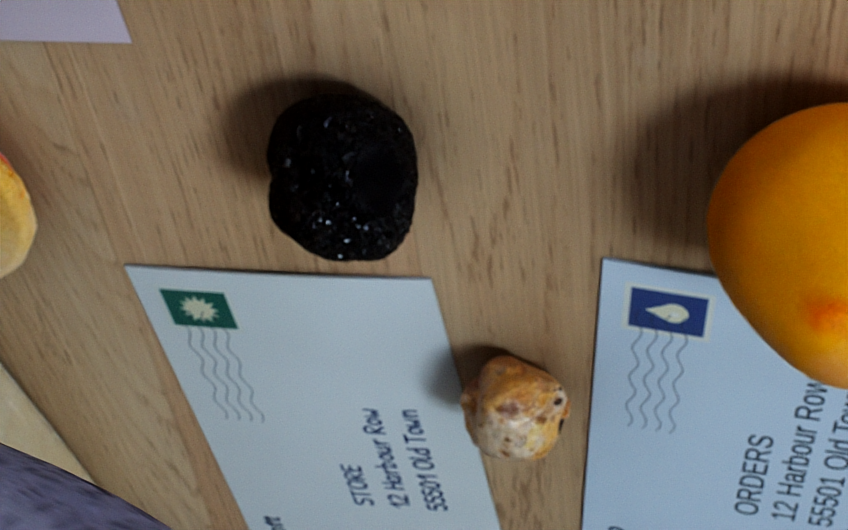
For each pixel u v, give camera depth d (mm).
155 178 572
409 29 496
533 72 499
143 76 535
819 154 452
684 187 522
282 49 513
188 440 694
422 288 585
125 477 727
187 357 646
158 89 538
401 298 591
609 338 584
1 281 636
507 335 597
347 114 500
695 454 623
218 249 594
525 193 539
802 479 621
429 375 622
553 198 538
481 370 597
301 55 513
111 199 585
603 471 646
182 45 521
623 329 578
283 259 591
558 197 537
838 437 598
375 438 660
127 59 530
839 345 463
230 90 531
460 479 670
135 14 515
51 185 586
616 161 520
